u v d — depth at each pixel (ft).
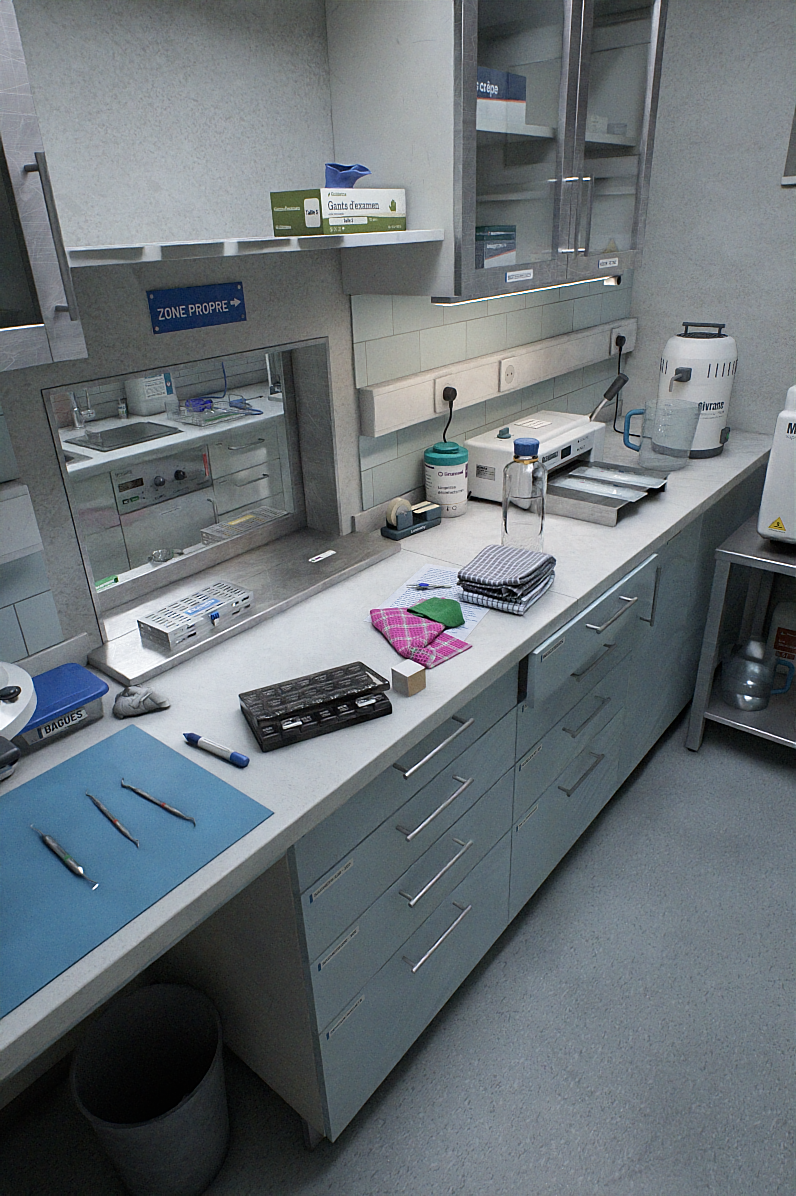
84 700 3.790
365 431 5.799
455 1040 5.371
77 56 3.600
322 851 3.609
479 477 6.627
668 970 5.804
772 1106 4.900
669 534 6.106
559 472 6.897
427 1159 4.697
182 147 4.124
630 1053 5.243
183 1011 4.775
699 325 7.439
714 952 5.930
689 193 8.069
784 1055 5.191
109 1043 4.623
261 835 3.159
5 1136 4.907
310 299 5.108
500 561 5.040
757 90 7.365
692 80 7.675
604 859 6.823
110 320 4.065
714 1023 5.413
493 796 4.981
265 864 3.158
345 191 4.232
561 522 6.243
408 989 4.746
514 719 4.919
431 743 4.153
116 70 3.754
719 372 7.299
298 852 3.461
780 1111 4.872
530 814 5.576
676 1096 4.977
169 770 3.546
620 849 6.923
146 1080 4.917
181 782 3.466
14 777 3.557
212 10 4.054
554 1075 5.127
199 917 2.926
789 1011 5.473
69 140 3.670
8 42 2.495
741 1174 4.562
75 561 4.275
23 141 2.605
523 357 7.099
